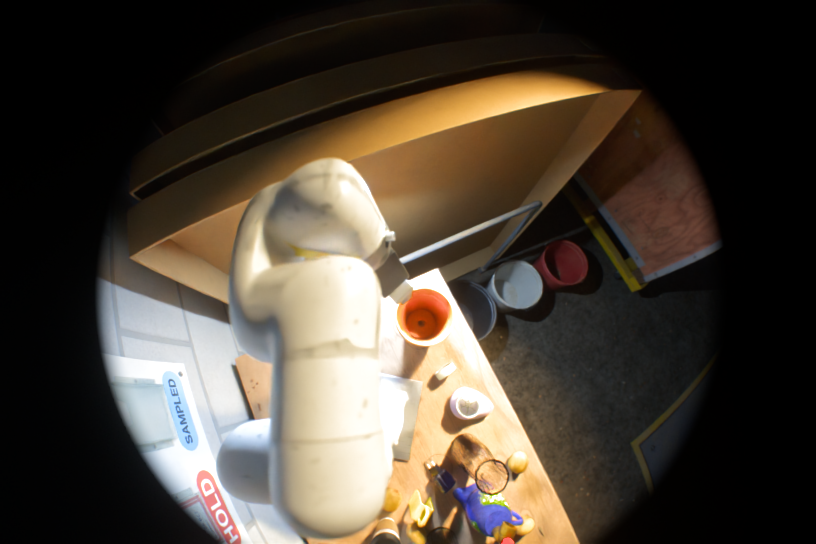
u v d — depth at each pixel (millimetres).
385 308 764
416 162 699
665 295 1842
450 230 1238
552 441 1532
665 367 1689
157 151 447
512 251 1860
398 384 699
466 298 1643
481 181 948
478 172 882
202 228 553
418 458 663
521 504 640
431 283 792
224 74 632
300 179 216
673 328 1773
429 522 620
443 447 673
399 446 658
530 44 592
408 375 718
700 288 1884
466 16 769
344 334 179
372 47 765
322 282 187
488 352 1661
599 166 1508
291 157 451
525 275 1630
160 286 547
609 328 1746
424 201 900
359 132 472
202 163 564
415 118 489
